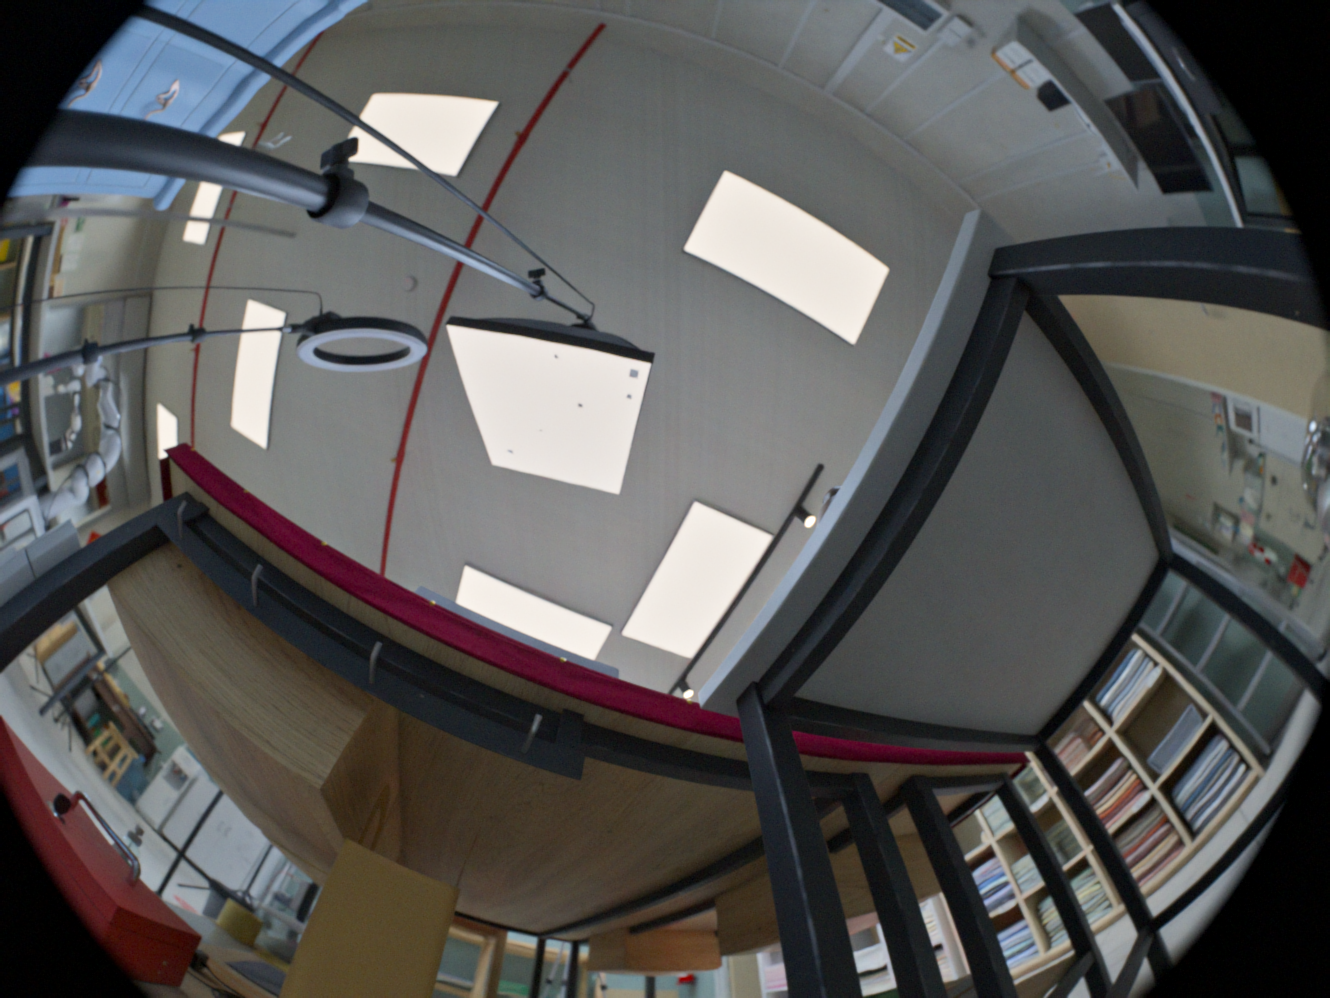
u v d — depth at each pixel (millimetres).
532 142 1795
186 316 1981
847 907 403
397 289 2120
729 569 2754
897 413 280
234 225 1285
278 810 274
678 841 520
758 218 1949
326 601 350
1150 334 749
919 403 275
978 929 177
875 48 861
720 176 1857
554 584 2861
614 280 2141
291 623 289
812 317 2151
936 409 276
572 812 482
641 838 515
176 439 2411
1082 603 358
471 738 303
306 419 2424
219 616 259
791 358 2280
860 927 479
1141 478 255
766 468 2531
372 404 2396
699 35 1255
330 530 2762
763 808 254
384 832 441
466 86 1576
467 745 426
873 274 2026
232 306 2028
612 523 2682
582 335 1035
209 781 1431
